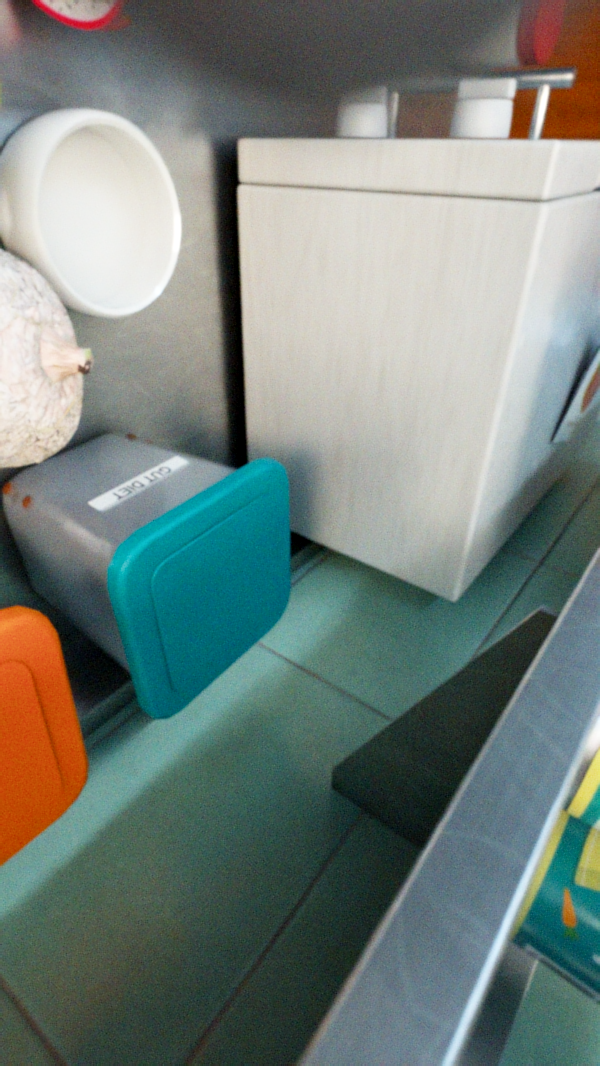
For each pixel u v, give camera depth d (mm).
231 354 564
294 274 480
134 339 468
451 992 108
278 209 462
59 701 314
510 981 327
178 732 470
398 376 464
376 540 560
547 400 532
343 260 447
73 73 359
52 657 298
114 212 407
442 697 311
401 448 494
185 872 380
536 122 442
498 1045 304
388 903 366
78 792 355
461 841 131
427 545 524
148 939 348
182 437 553
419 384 456
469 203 375
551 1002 324
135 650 351
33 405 304
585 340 567
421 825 379
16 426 303
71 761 339
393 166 394
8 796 307
